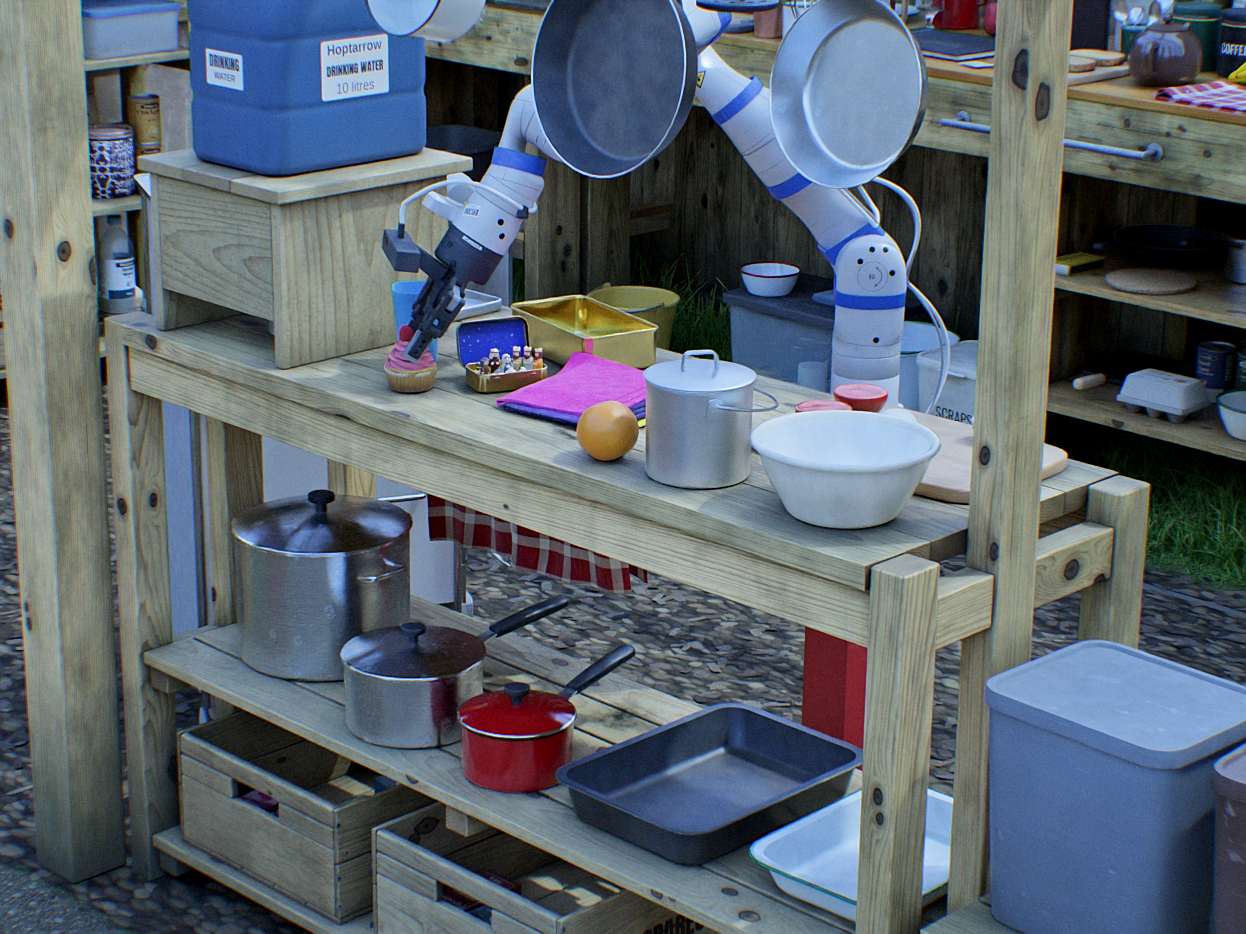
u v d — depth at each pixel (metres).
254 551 3.525
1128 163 4.991
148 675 3.672
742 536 2.745
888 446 2.829
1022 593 2.763
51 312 3.499
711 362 2.906
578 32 2.964
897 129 2.651
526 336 3.282
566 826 3.137
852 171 2.688
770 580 2.746
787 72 2.719
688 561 2.829
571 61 2.974
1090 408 5.269
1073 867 2.626
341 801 3.839
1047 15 2.560
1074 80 5.081
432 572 4.214
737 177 6.632
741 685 4.491
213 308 3.513
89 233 3.514
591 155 2.941
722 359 6.469
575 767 3.167
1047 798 2.629
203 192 3.333
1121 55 5.236
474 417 3.106
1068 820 2.615
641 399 3.112
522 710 3.240
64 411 3.550
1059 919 2.659
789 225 6.539
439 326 3.170
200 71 3.327
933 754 4.224
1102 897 2.607
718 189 6.686
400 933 3.390
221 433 3.673
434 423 3.080
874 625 2.644
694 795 3.221
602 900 3.202
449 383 3.244
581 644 4.663
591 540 2.934
